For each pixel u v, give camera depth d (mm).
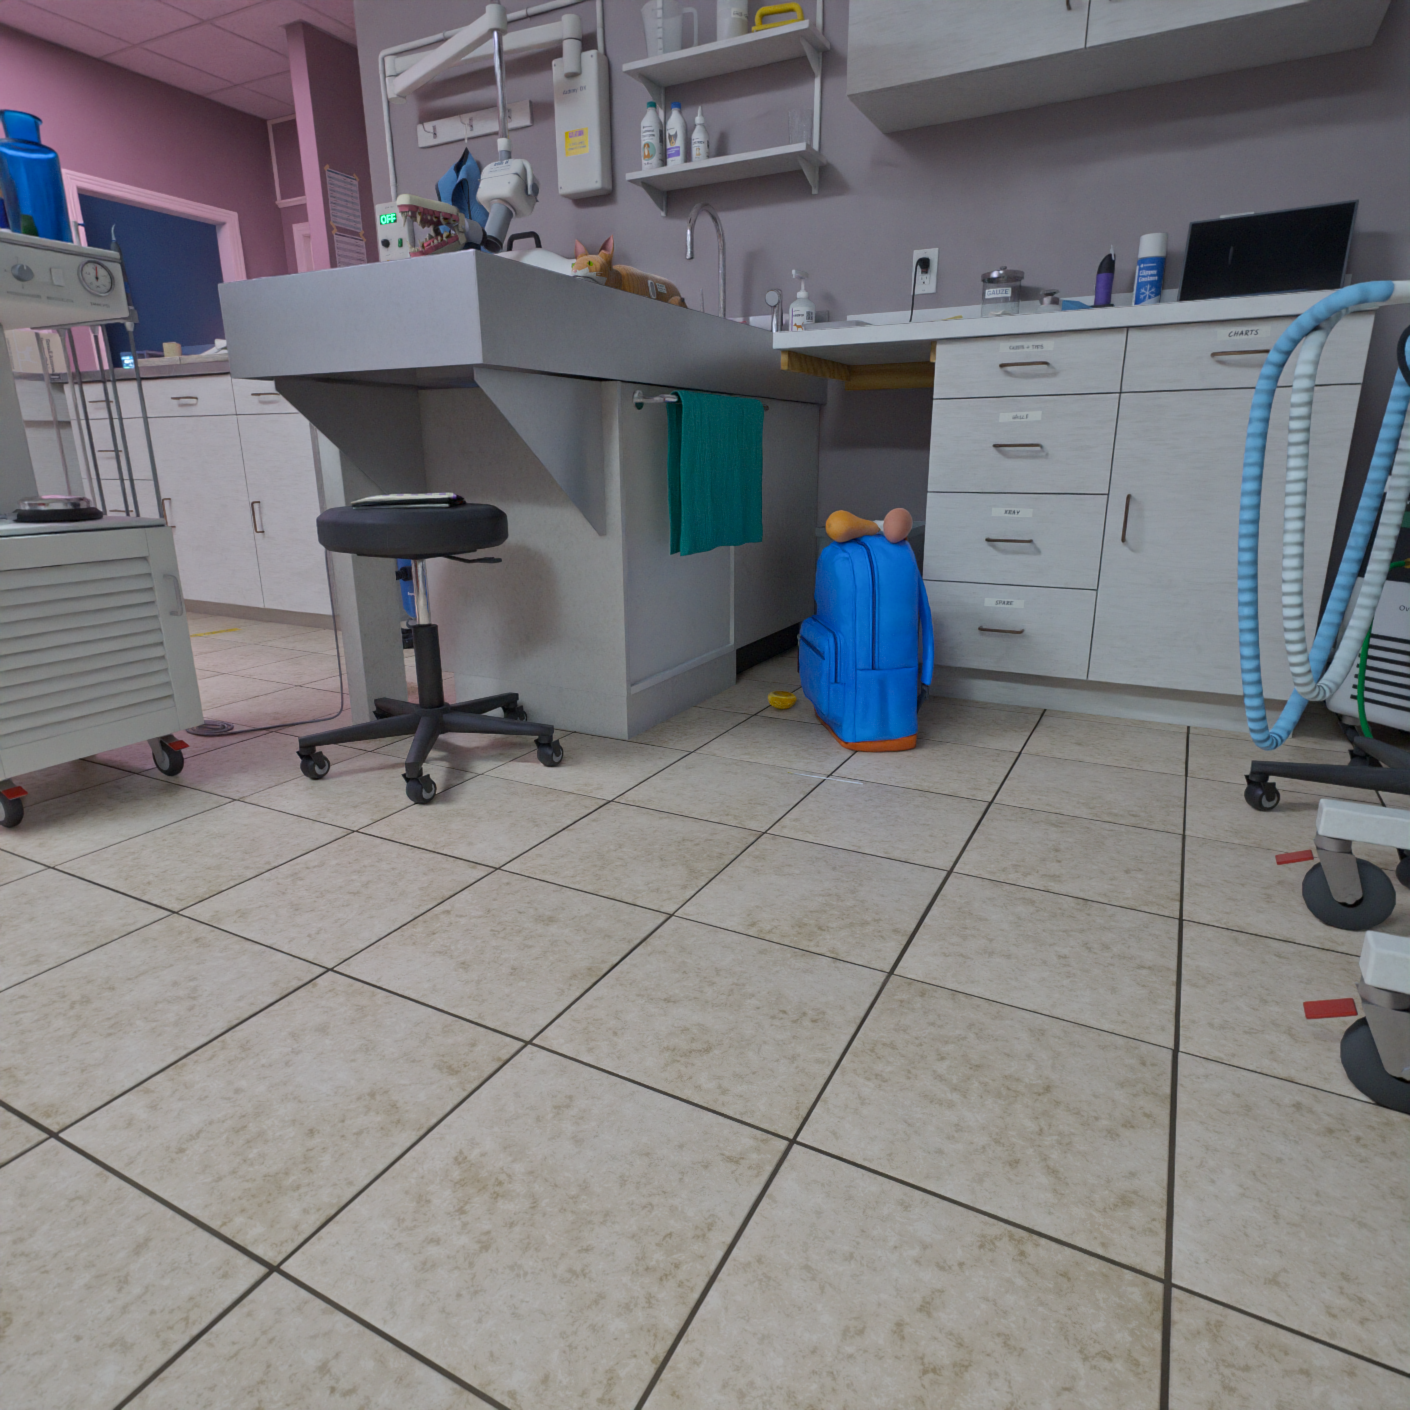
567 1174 793
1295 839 1464
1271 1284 689
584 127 2809
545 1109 871
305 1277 698
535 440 1642
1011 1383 616
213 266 6652
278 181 6156
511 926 1207
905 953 1137
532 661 2058
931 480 2127
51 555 1513
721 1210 755
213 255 6624
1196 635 1945
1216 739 1967
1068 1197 767
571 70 2755
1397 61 1971
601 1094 891
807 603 2846
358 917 1234
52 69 4956
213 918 1235
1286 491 1144
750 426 2087
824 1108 871
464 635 2138
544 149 2973
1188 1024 996
